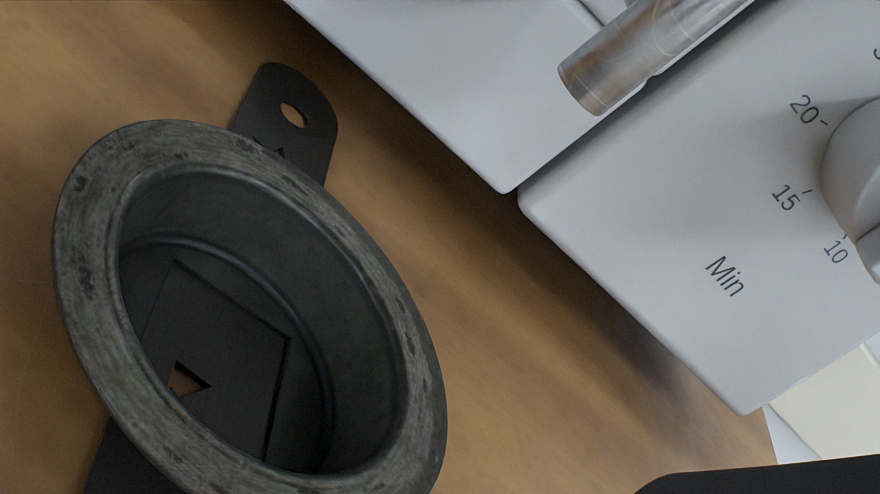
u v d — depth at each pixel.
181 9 0.172
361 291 0.134
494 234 0.226
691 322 0.224
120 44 0.148
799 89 0.181
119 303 0.091
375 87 0.224
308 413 0.127
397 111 0.225
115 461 0.096
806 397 0.781
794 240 0.206
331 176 0.180
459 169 0.234
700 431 0.258
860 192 0.172
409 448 0.116
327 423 0.129
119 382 0.084
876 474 0.066
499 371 0.185
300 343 0.136
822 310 0.219
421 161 0.218
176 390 0.113
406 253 0.185
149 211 0.115
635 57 0.135
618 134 0.193
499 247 0.223
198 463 0.086
